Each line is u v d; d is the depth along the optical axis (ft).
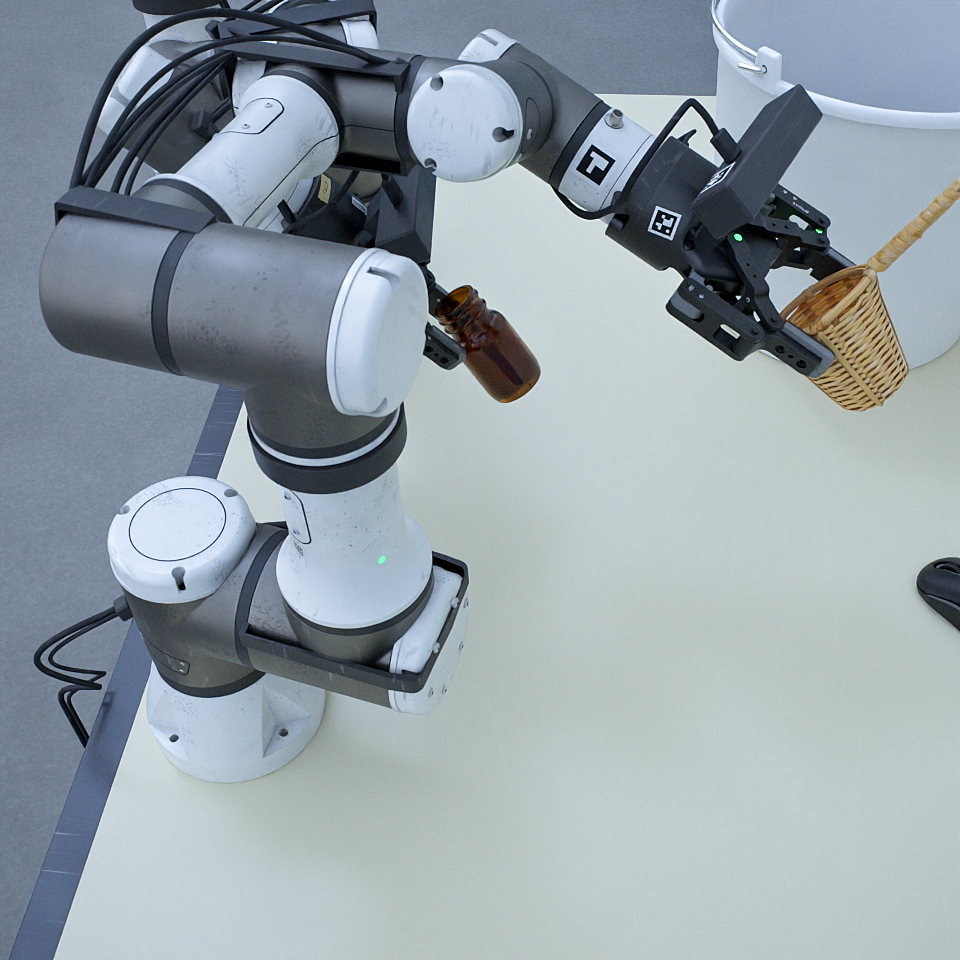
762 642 2.853
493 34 2.366
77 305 1.697
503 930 2.375
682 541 3.087
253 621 2.219
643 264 3.951
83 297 1.689
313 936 2.378
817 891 2.409
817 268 2.478
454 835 2.525
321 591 2.052
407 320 1.683
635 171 2.190
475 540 3.113
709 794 2.573
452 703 2.760
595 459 3.310
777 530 3.103
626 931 2.365
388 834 2.531
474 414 3.457
